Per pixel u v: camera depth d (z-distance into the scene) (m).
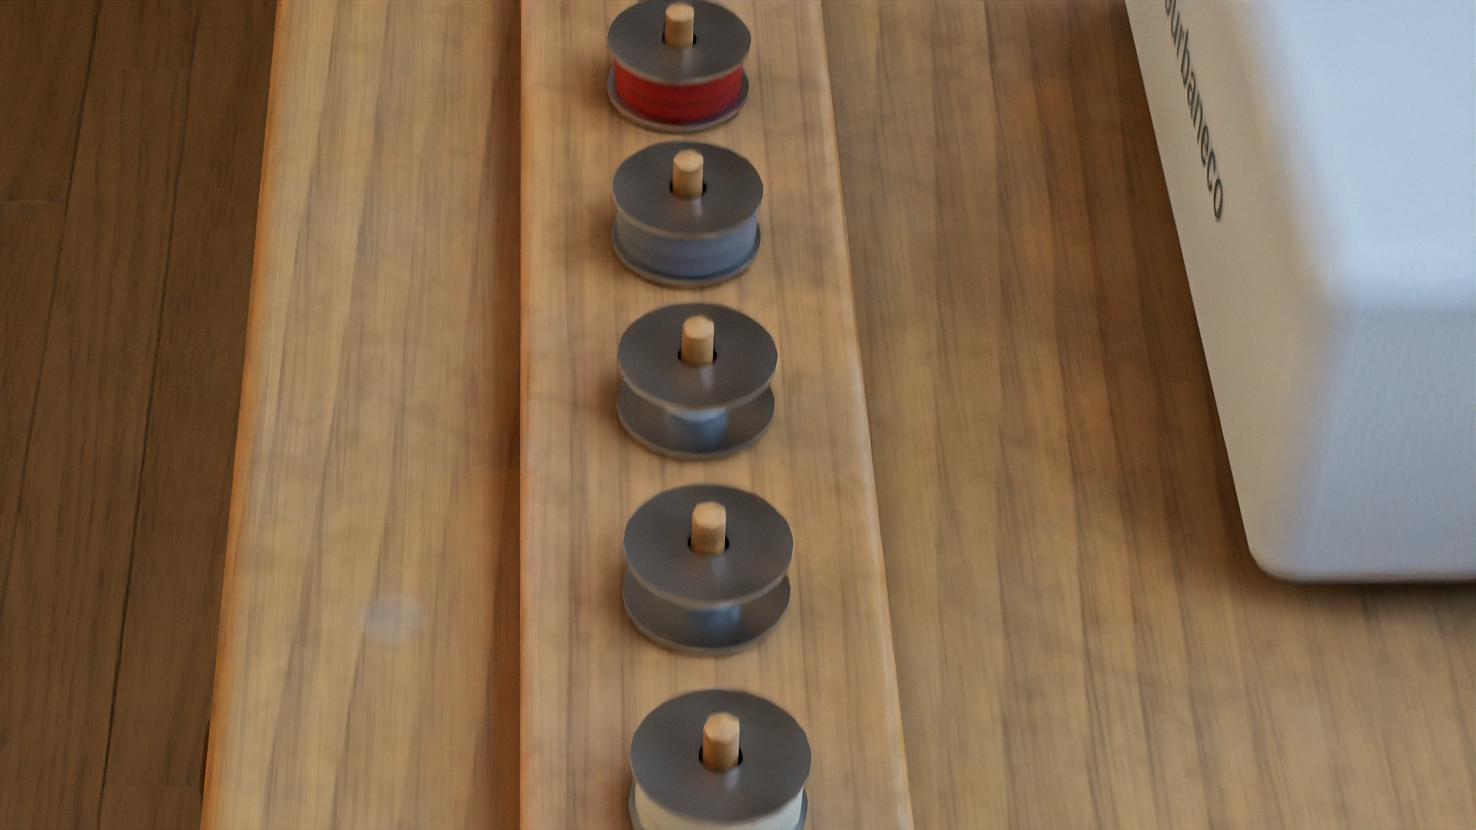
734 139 0.580
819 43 0.602
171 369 1.672
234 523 0.527
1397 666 0.512
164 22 1.888
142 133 1.812
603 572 0.500
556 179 0.569
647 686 0.483
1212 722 0.502
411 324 0.561
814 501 0.513
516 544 0.523
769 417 0.525
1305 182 0.487
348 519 0.526
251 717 0.494
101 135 1.809
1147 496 0.538
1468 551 0.509
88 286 1.716
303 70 0.612
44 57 1.859
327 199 0.585
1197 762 0.496
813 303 0.548
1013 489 0.537
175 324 1.697
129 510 1.596
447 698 0.499
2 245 1.737
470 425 0.543
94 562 1.570
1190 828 0.486
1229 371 0.527
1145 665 0.510
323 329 0.559
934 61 0.622
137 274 1.725
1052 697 0.504
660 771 0.456
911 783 0.490
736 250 0.549
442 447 0.539
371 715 0.496
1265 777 0.494
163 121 1.820
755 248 0.555
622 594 0.495
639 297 0.547
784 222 0.563
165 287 1.719
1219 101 0.533
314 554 0.520
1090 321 0.569
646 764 0.457
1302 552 0.508
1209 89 0.541
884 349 0.561
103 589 1.557
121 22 1.886
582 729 0.477
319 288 0.567
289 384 0.549
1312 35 0.511
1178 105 0.567
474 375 0.552
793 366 0.536
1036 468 0.541
